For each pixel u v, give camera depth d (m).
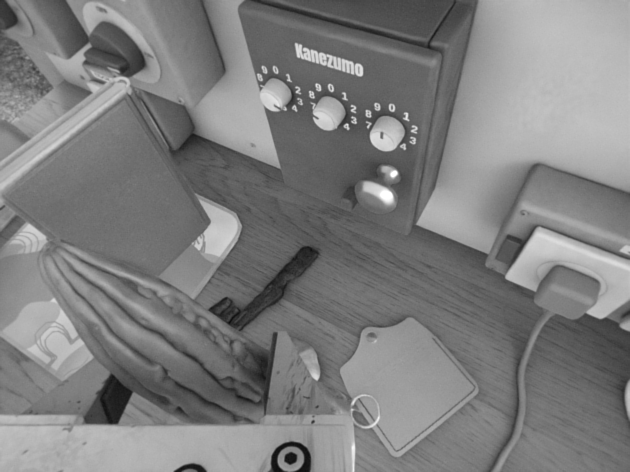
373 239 0.501
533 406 0.400
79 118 0.337
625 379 0.404
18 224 0.561
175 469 0.090
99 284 0.116
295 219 0.524
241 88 0.462
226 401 0.143
